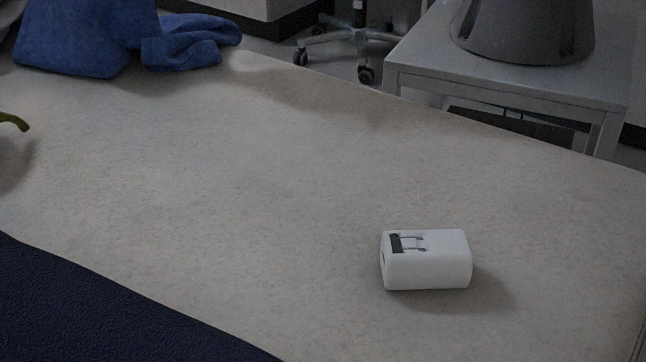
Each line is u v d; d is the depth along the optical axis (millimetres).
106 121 668
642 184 594
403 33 2522
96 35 709
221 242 510
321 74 788
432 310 452
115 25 740
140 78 752
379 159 613
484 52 1019
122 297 430
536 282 480
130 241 510
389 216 540
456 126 677
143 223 529
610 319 457
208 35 803
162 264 488
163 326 409
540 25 977
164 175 587
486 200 560
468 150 631
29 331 408
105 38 717
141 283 471
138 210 544
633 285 488
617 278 491
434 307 454
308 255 498
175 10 2678
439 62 1007
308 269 485
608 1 1619
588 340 440
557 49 990
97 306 423
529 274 486
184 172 591
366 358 416
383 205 553
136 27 748
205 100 708
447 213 544
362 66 2124
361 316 446
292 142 637
